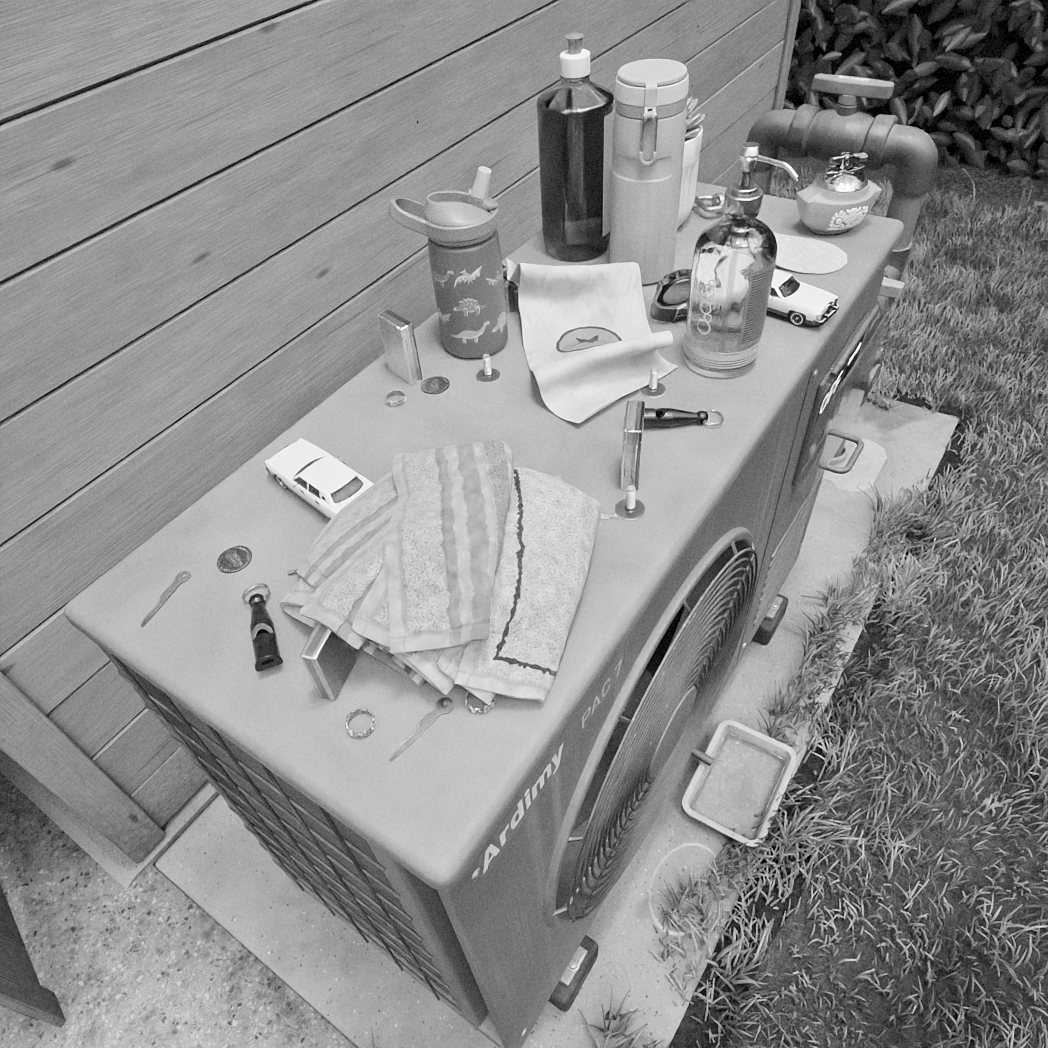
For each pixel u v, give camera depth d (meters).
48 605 0.918
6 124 0.699
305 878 0.938
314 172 0.998
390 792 0.509
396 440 0.754
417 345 0.864
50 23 0.696
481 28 1.151
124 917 1.173
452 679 0.535
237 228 0.935
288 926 1.138
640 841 1.006
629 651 0.648
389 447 0.748
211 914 1.161
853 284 0.880
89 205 0.783
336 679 0.554
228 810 1.267
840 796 1.169
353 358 1.194
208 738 0.658
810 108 1.289
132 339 0.877
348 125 1.015
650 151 0.796
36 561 0.884
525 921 0.708
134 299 0.861
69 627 0.952
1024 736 1.235
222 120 0.866
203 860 1.215
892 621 1.423
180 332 0.926
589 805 1.007
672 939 1.086
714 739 1.249
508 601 0.540
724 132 2.058
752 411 0.742
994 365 1.877
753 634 1.320
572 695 0.551
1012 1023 0.976
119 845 1.155
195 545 0.678
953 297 2.128
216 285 0.941
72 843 1.258
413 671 0.556
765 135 1.336
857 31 2.583
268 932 1.134
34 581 0.891
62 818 1.283
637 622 0.633
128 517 0.964
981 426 1.746
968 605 1.442
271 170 0.944
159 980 1.109
